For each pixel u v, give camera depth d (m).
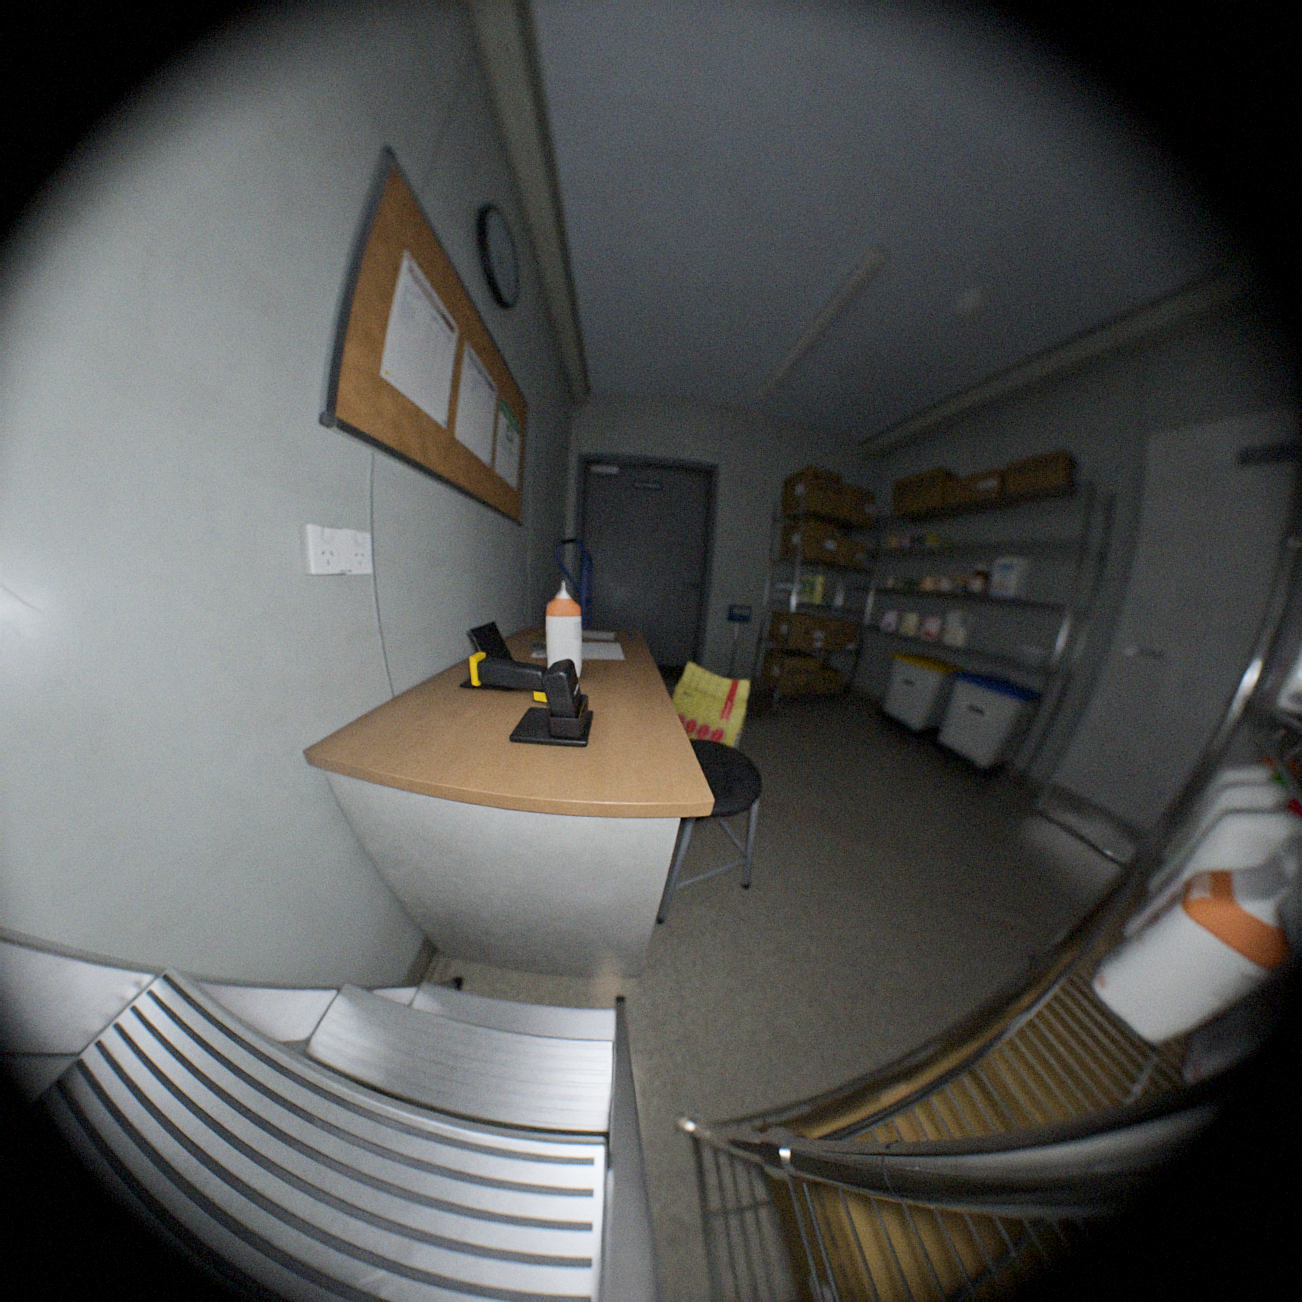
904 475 1.678
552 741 0.356
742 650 2.396
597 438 1.886
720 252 0.635
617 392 1.775
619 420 1.847
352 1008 0.137
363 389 0.265
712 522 2.080
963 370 0.755
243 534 0.169
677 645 2.443
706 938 0.556
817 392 1.417
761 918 0.595
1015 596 0.821
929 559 1.571
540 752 0.342
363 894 0.307
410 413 0.378
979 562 1.172
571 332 1.075
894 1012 0.282
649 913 0.355
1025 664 0.787
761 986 0.419
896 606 1.932
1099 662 0.518
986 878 0.493
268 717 0.211
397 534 0.434
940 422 1.123
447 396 0.464
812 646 1.947
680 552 2.223
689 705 1.085
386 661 0.436
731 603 2.278
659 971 0.478
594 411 1.820
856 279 0.558
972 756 0.974
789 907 0.614
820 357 1.104
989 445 0.942
